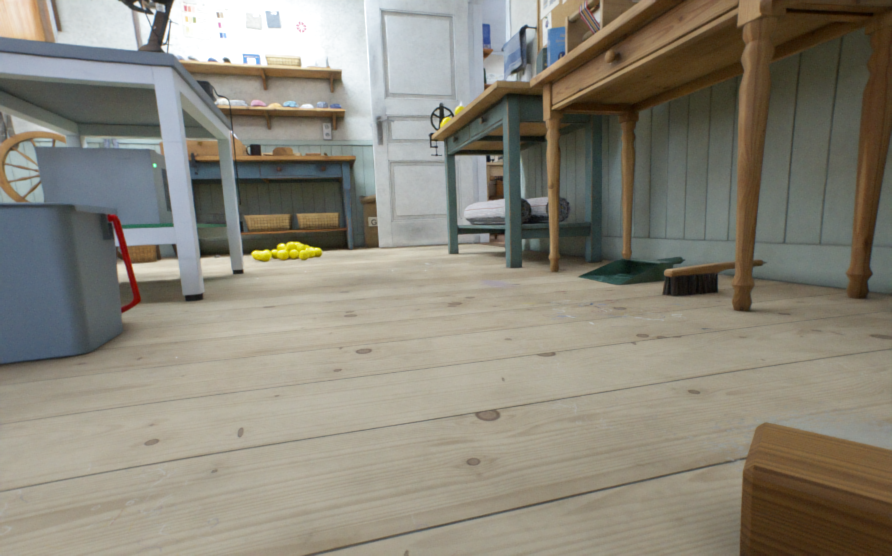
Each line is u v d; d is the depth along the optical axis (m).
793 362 0.621
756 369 0.598
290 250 2.976
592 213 1.992
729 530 0.301
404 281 1.631
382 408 0.520
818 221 1.207
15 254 0.738
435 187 3.821
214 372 0.674
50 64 1.203
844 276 1.151
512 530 0.307
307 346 0.800
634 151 1.742
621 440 0.424
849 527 0.225
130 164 1.569
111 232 0.912
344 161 3.683
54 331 0.778
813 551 0.236
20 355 0.770
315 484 0.371
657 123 1.745
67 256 0.766
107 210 0.894
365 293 1.385
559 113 1.633
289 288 1.566
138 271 2.508
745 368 0.604
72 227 0.772
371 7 3.495
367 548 0.296
